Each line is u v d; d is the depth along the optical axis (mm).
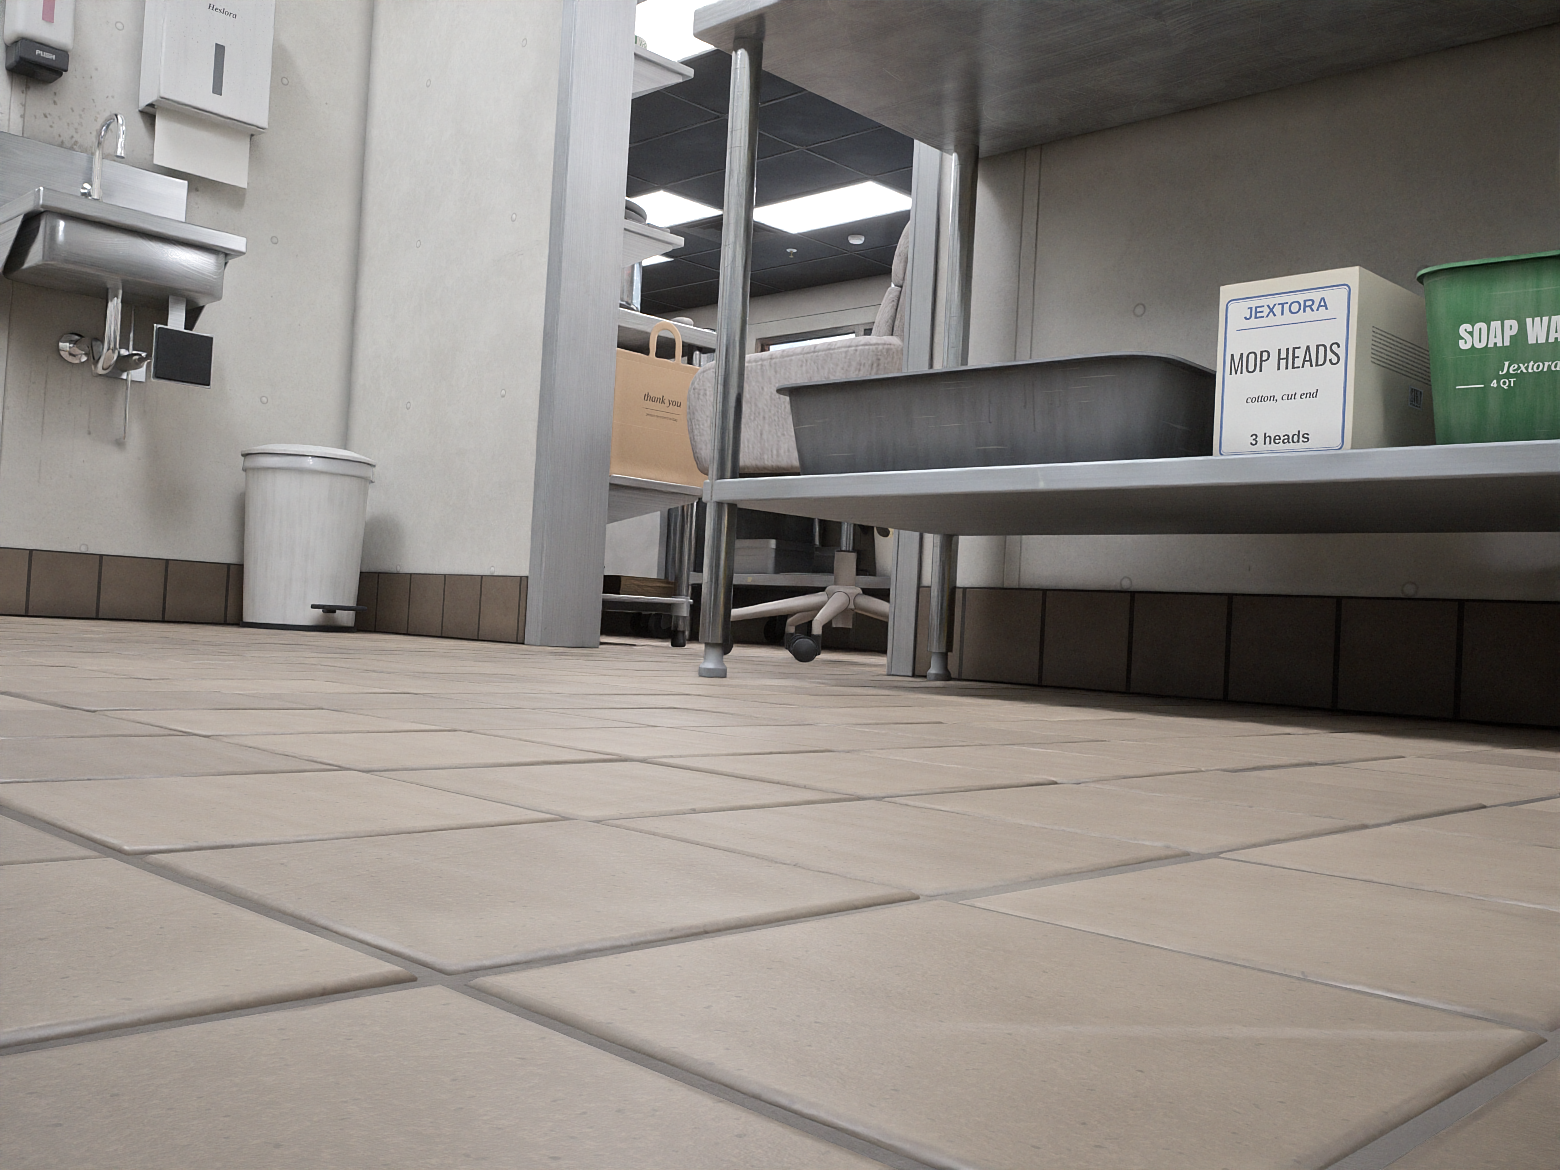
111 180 3222
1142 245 2087
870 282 10825
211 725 770
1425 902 423
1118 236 2117
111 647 1744
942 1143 199
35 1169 173
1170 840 526
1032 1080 230
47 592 3177
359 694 1112
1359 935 367
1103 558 2103
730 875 399
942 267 2348
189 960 273
